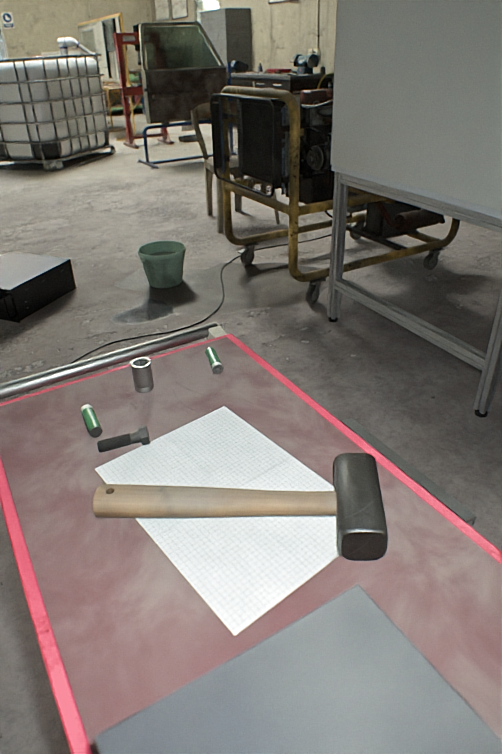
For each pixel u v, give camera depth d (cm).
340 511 43.3
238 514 45.9
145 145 591.0
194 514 46.2
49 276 274.1
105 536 46.4
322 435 57.7
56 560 44.2
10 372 219.8
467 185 160.8
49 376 70.1
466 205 164.0
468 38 145.0
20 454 56.1
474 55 145.1
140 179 539.0
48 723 102.7
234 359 72.0
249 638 38.0
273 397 64.1
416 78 165.2
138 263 326.8
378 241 303.9
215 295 281.9
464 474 161.8
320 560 43.6
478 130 151.6
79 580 42.5
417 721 25.1
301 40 702.6
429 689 26.4
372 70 180.5
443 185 168.9
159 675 35.7
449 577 41.9
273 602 40.4
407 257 325.2
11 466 54.4
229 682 27.1
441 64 155.5
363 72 184.5
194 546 45.2
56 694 34.8
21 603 126.7
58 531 46.9
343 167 209.4
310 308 265.5
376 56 176.9
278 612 39.7
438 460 167.7
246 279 299.9
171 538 46.0
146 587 41.8
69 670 36.0
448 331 241.6
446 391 200.5
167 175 551.8
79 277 309.7
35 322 259.9
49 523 47.7
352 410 191.7
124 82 680.8
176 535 46.3
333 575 42.4
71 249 354.0
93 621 39.3
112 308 271.3
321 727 25.1
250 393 65.0
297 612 39.7
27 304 263.7
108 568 43.5
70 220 415.5
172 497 46.5
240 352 73.6
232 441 57.1
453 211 171.6
